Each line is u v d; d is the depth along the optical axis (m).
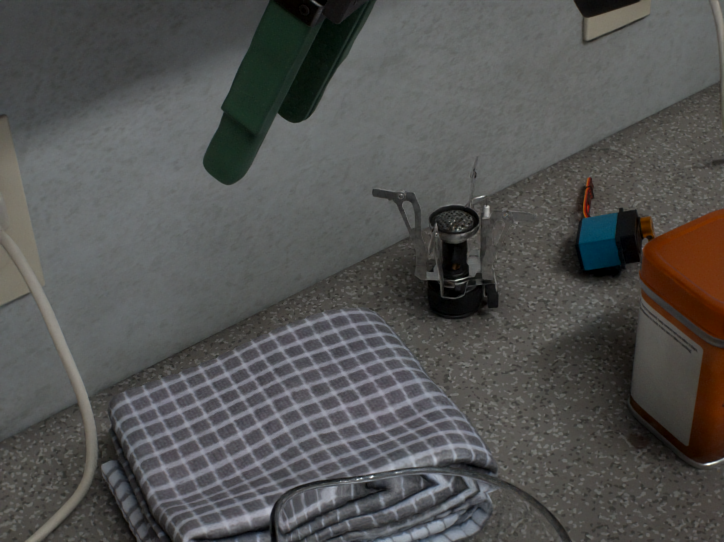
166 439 0.703
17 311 0.760
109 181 0.758
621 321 0.855
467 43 0.888
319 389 0.717
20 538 0.729
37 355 0.784
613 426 0.781
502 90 0.933
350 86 0.841
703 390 0.717
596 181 0.982
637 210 0.951
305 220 0.872
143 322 0.825
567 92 0.979
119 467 0.740
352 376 0.724
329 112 0.840
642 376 0.764
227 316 0.869
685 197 0.961
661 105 1.062
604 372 0.818
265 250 0.862
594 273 0.896
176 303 0.835
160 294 0.823
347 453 0.677
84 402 0.677
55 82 0.704
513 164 0.979
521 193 0.973
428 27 0.859
